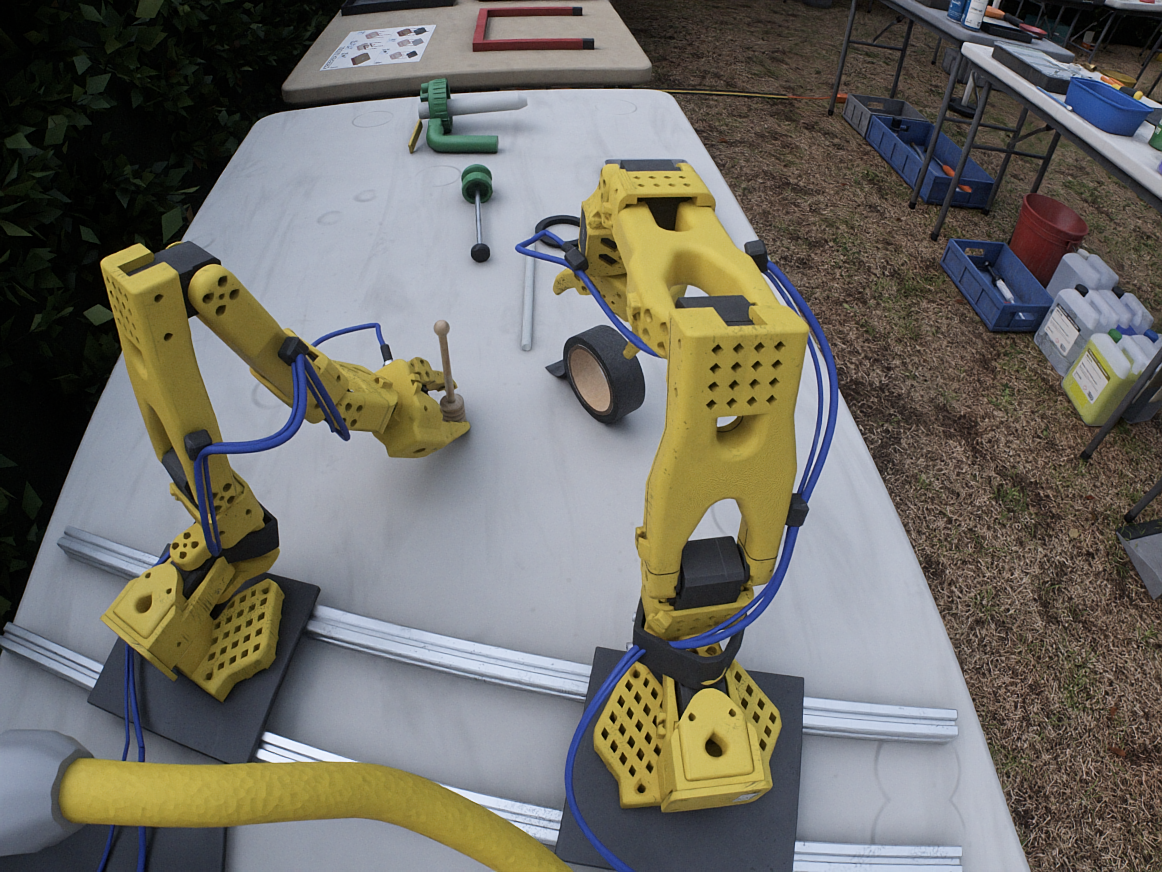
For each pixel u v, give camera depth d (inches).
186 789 5.22
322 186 33.28
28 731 5.21
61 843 12.19
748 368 9.67
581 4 60.63
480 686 16.49
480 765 15.12
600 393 22.89
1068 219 79.20
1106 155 49.81
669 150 36.76
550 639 17.46
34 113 25.37
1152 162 46.86
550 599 18.25
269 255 28.92
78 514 19.08
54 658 15.04
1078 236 73.62
